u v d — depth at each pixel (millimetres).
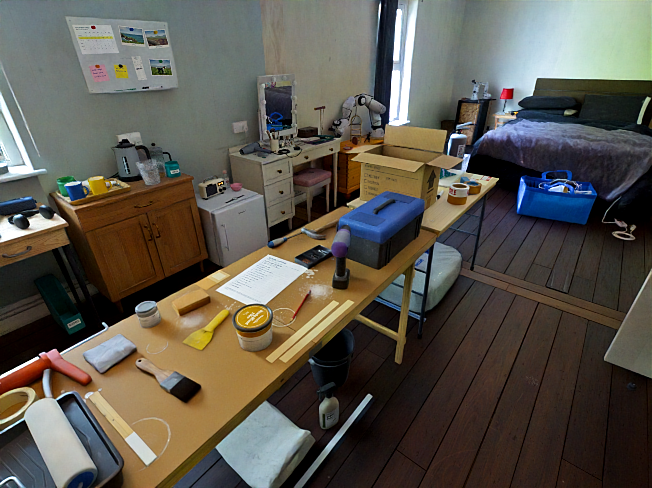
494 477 1356
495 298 2346
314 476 1365
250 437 1479
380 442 1484
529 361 1863
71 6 1900
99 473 651
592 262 2731
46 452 643
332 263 1391
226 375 909
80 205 1870
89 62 2030
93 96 2102
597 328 2079
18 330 2126
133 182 2205
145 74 2282
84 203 1895
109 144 2247
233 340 1020
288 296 1204
